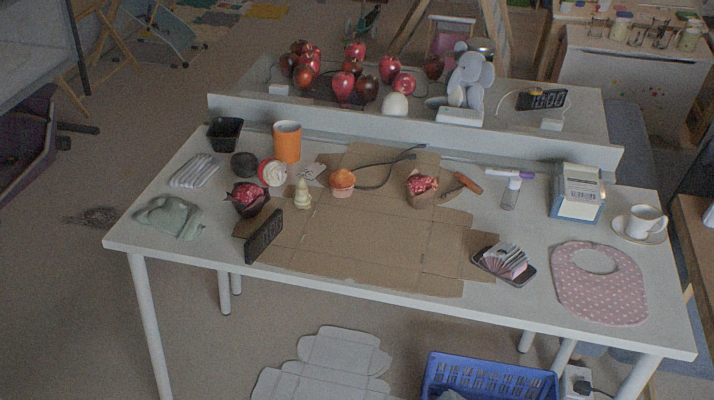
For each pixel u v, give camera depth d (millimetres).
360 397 2042
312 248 1421
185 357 2181
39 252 2613
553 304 1291
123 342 2233
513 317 1262
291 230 1472
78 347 2214
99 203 2884
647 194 1597
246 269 1380
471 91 1785
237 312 2350
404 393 2067
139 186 2992
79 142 3307
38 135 3113
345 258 1395
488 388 2026
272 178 1557
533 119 1902
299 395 2047
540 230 1481
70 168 3112
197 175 1637
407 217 1513
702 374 1996
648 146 2038
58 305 2375
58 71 2936
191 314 2341
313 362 2154
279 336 2258
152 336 1702
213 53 4217
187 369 2140
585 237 1461
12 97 2673
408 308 2369
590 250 1425
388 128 1777
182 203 1544
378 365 2145
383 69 2037
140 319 2320
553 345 2231
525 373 1939
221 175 1657
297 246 1426
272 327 2292
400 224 1491
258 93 2004
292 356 2186
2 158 3102
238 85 2074
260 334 2265
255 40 4395
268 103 1831
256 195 1463
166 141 3318
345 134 1827
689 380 2114
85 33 3980
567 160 1692
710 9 4455
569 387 2025
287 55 2070
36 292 2429
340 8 4905
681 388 2088
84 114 3478
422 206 1524
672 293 1317
